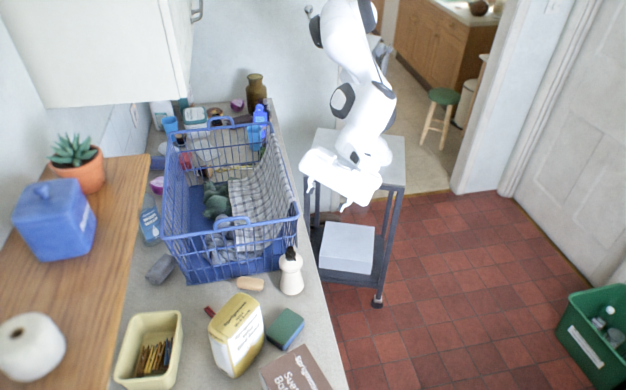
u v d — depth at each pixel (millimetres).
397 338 2020
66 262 657
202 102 2041
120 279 633
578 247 2361
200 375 960
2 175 709
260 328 957
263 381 865
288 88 2091
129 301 1116
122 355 910
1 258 661
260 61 1966
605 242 2185
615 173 2077
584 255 2325
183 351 1006
